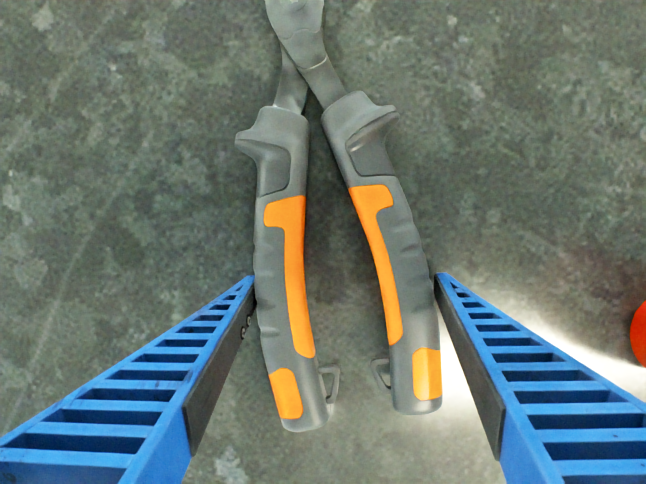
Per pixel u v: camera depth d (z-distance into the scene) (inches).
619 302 7.07
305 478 7.50
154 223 7.17
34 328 7.40
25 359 7.45
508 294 7.11
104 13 6.89
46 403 7.51
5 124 7.10
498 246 7.05
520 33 6.74
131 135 7.06
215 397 4.66
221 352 4.91
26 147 7.12
